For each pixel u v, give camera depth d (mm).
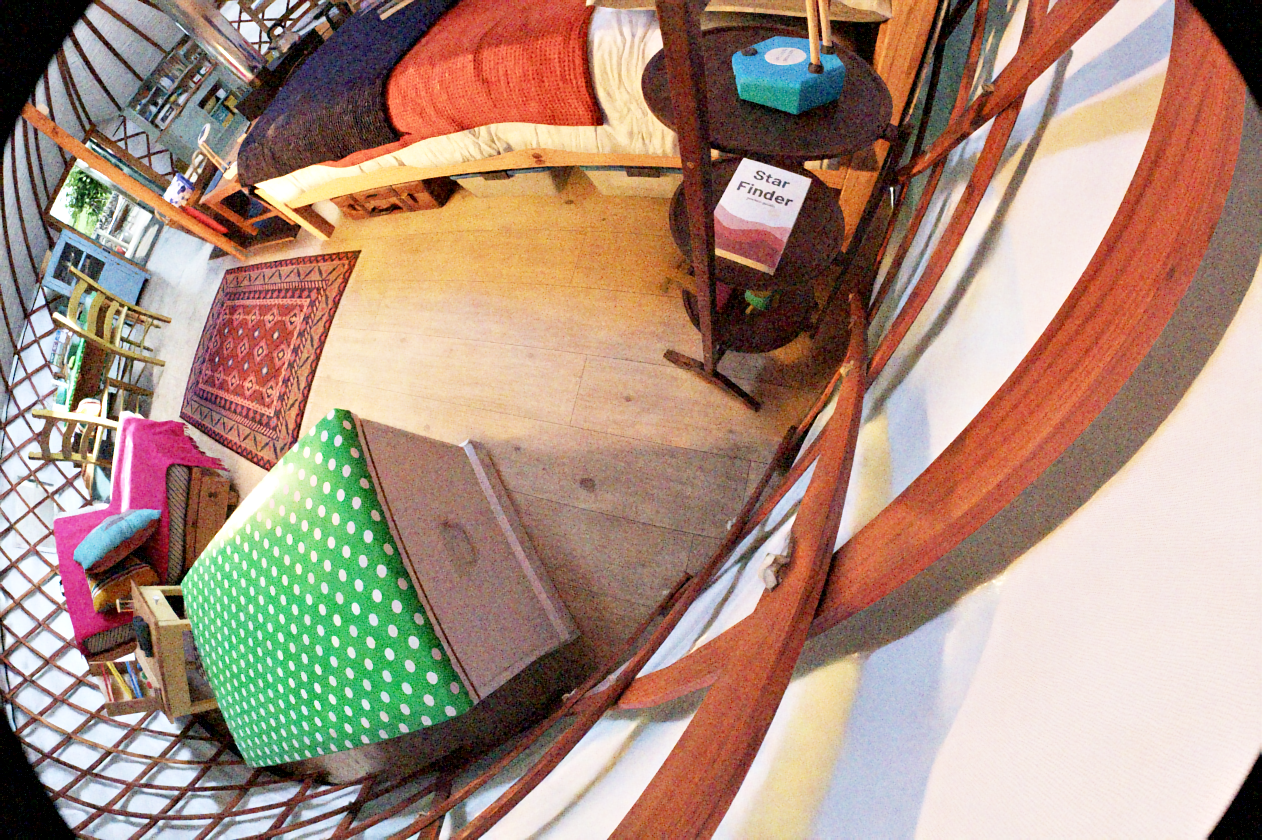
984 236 294
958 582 121
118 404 1943
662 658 625
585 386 1063
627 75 592
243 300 1487
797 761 127
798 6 398
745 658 129
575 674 934
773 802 115
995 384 173
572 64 584
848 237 930
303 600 538
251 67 986
